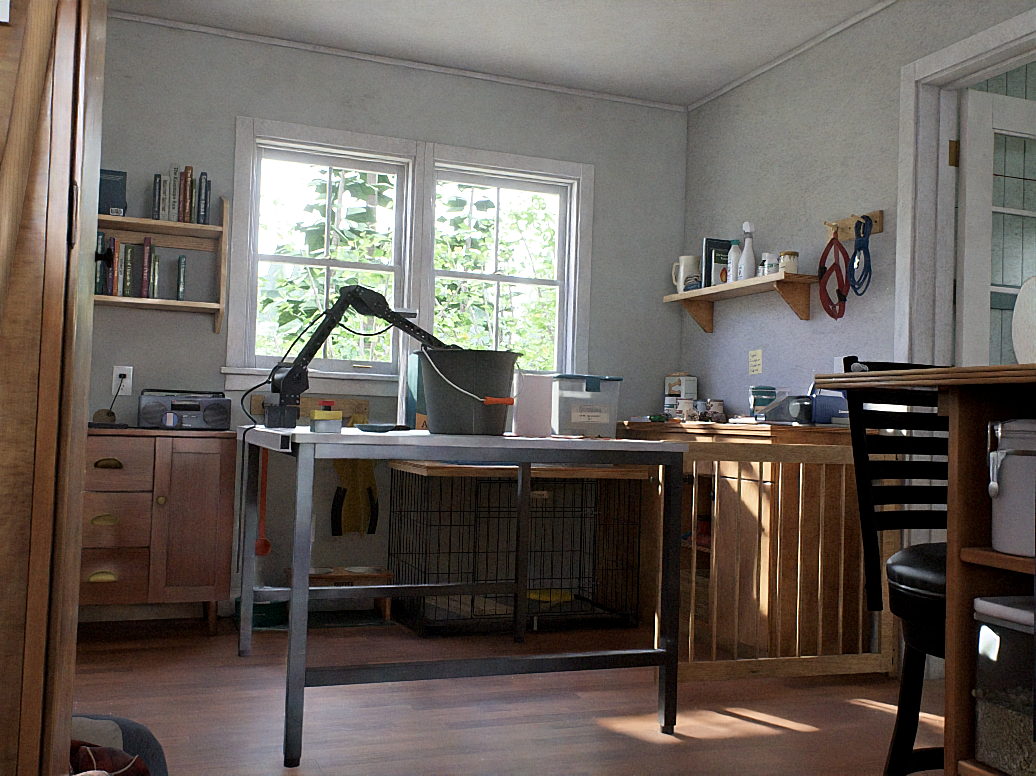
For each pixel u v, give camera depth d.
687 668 3.135
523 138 4.624
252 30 4.145
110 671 3.184
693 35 4.036
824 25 3.899
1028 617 1.264
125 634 3.710
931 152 3.488
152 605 3.995
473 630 3.869
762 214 4.312
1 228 0.966
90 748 1.963
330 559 4.265
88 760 1.944
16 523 1.023
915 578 1.684
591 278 4.734
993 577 1.381
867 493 1.806
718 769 2.456
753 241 4.365
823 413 3.530
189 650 3.491
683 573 4.022
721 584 3.682
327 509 4.264
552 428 4.249
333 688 3.063
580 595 4.592
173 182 3.883
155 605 3.999
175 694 2.947
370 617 4.144
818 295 3.937
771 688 3.242
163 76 4.065
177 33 4.088
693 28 3.966
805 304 3.973
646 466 4.284
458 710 2.874
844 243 3.808
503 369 2.858
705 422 3.986
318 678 2.395
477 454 2.546
